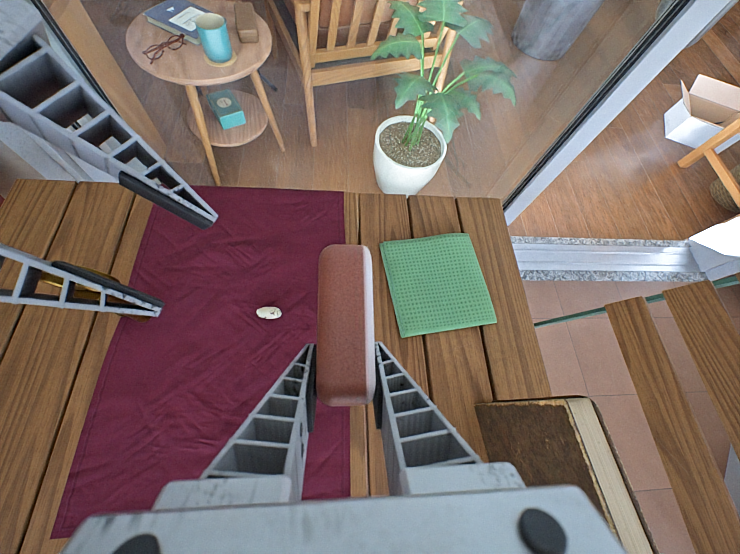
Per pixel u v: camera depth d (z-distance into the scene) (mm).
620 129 1887
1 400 366
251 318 437
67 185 492
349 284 116
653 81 2147
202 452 366
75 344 399
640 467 1105
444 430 87
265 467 83
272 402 101
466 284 488
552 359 1235
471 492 51
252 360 414
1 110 95
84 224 468
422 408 95
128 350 402
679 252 1534
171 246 468
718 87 1839
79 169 756
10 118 99
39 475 342
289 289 461
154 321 421
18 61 90
